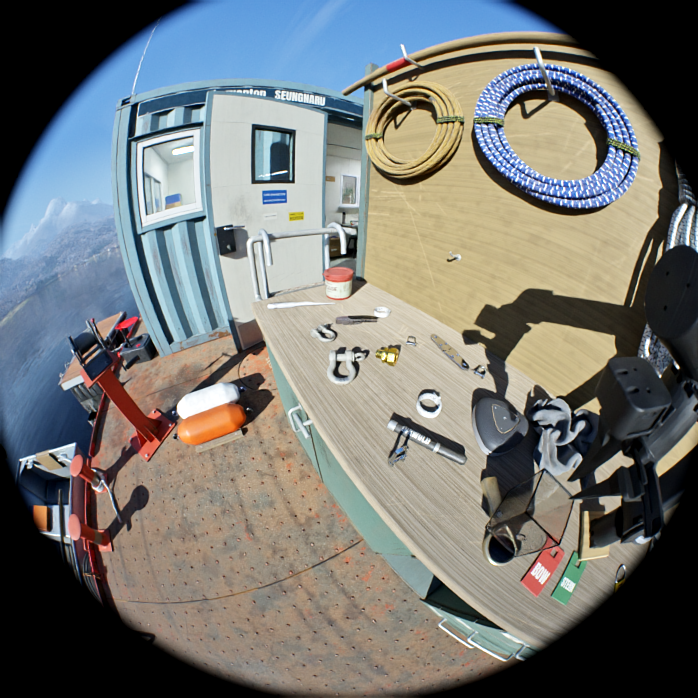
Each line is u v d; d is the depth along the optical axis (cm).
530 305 37.9
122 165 60.4
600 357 24.4
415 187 53.2
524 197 30.2
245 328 162.3
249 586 39.2
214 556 46.7
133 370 133.5
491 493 20.5
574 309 28.6
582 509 12.8
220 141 82.2
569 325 30.4
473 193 40.0
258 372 151.1
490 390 39.0
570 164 17.8
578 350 29.2
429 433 31.5
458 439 30.1
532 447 26.3
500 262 41.3
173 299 142.5
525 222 32.6
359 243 81.8
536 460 23.0
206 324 171.7
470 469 25.3
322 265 202.3
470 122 30.3
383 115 46.0
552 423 27.7
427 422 33.3
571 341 30.5
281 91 96.3
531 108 16.7
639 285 13.7
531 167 25.5
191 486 73.3
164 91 42.8
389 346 51.5
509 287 41.3
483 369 44.7
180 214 114.5
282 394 84.9
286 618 29.0
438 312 62.5
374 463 27.3
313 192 156.1
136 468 68.1
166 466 77.4
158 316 140.9
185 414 98.8
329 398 37.5
